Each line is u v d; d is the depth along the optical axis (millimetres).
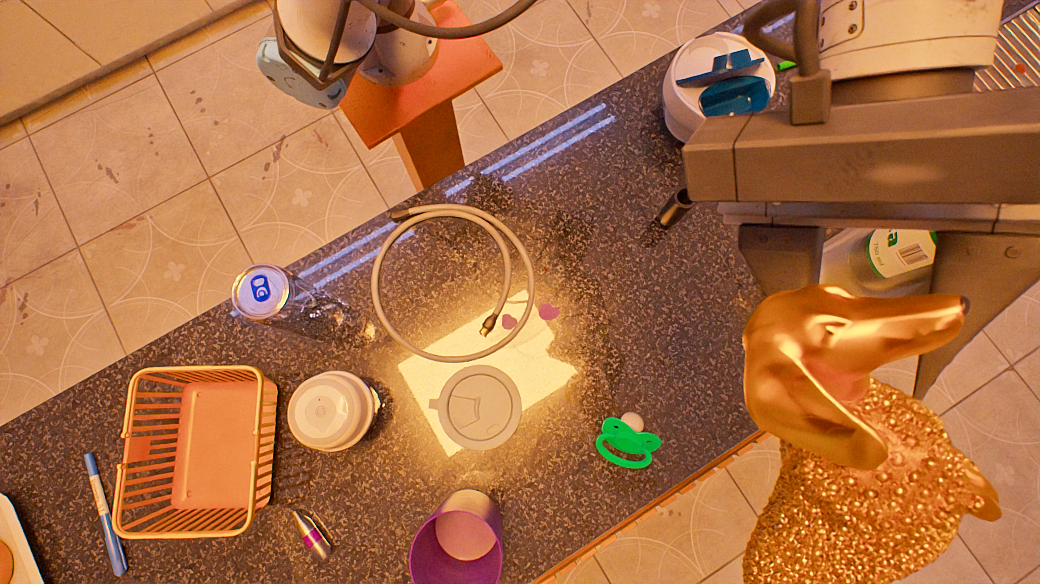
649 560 1452
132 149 1724
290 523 589
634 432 572
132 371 626
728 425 610
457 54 712
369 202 1679
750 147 190
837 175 179
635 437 573
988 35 197
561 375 623
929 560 236
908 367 1561
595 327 635
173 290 1620
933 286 226
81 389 622
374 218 665
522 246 649
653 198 670
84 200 1686
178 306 1610
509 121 1738
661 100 699
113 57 1674
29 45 1510
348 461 603
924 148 160
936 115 163
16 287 1625
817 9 164
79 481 600
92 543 586
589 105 698
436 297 643
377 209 1674
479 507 507
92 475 592
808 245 252
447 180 676
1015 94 158
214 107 1754
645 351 628
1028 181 151
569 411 614
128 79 1777
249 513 514
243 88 1768
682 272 649
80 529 589
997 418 1529
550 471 600
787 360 215
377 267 644
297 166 1707
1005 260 208
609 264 651
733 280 646
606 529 586
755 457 1509
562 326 635
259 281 490
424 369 625
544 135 689
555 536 585
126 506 526
